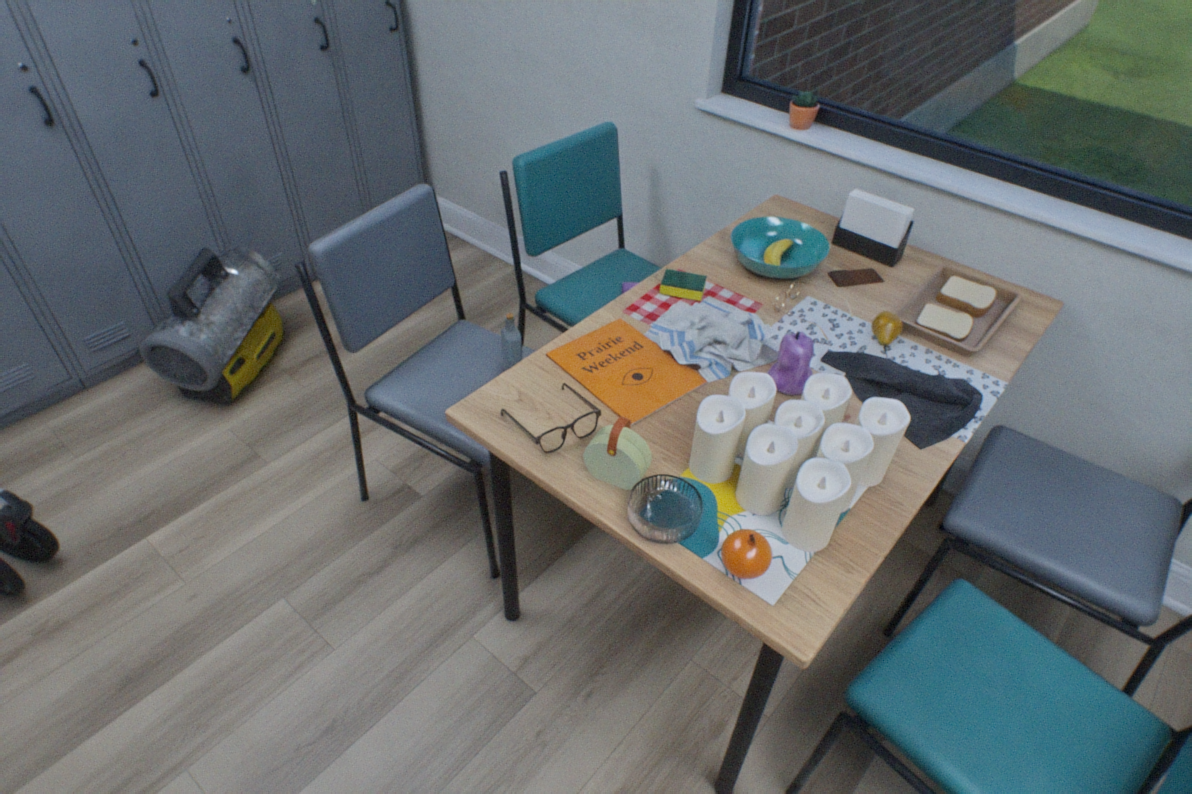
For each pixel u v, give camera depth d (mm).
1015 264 1896
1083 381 1932
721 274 1872
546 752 1729
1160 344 1773
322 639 1921
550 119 2695
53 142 2172
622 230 2500
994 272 1940
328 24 2632
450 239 3373
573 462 1392
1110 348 1850
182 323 2336
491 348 2078
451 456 1831
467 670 1870
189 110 2414
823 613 1172
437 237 1993
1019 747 1307
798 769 1716
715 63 2192
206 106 2448
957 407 1526
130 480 2291
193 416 2502
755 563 1165
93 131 2236
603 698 1827
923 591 2077
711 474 1344
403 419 1900
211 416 2504
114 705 1781
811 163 2120
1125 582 1565
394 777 1679
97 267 2420
